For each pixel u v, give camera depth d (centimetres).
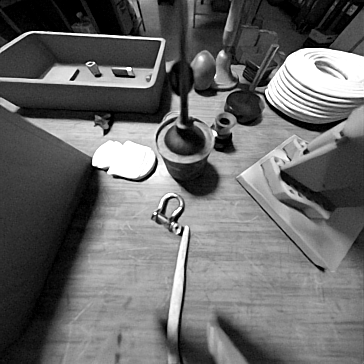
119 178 14.2
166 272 10.5
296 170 9.1
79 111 18.9
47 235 9.8
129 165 13.8
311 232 10.6
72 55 22.3
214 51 220.4
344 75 17.1
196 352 8.6
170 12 309.0
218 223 12.4
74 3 149.3
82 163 12.9
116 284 10.1
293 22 302.6
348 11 199.7
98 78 22.1
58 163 10.5
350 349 8.9
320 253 10.0
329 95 14.6
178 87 6.8
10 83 14.1
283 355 8.7
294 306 9.8
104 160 14.1
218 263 10.9
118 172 13.4
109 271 10.4
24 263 8.5
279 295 10.1
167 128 10.7
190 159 9.4
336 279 10.7
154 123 18.3
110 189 13.6
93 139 16.6
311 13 248.1
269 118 19.6
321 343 9.0
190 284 10.2
